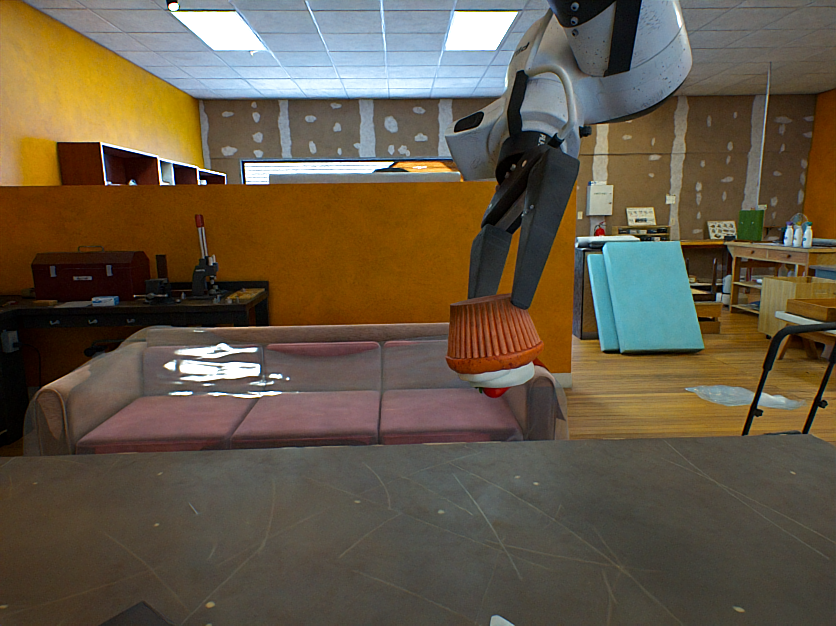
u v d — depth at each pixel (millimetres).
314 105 8460
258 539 777
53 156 4847
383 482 933
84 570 718
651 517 818
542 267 412
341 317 4028
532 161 465
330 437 2292
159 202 3849
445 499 876
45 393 2218
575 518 818
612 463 992
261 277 3960
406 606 641
